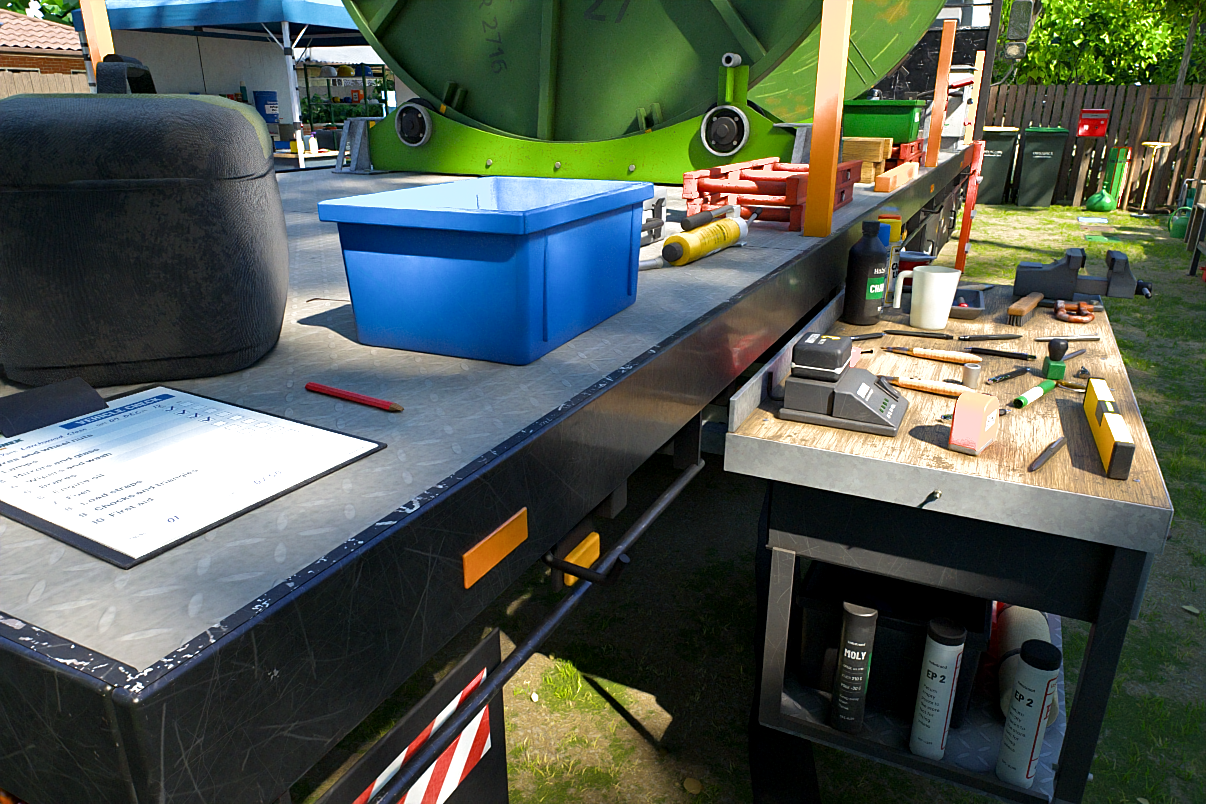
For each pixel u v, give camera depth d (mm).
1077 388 1386
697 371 1052
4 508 581
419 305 930
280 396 815
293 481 620
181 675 406
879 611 1355
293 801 1570
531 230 840
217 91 10428
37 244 764
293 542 546
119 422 732
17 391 826
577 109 3035
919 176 3324
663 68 2850
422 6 3177
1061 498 1036
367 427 739
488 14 3069
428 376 877
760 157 2702
